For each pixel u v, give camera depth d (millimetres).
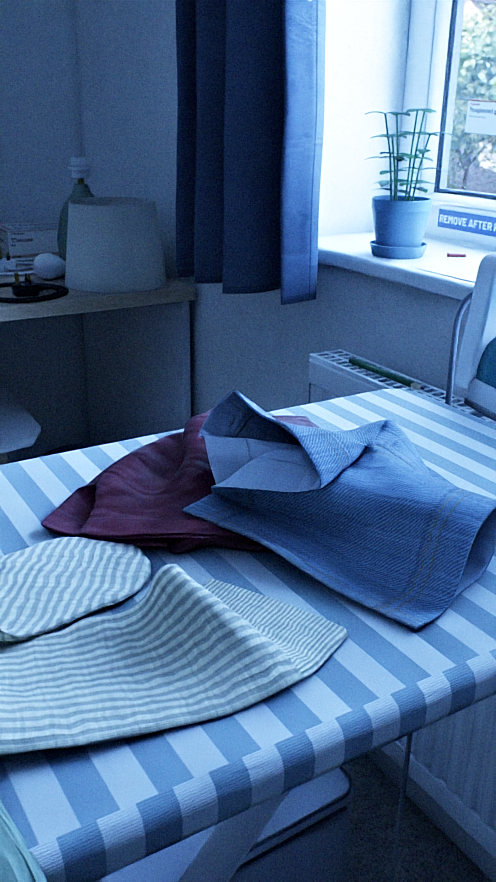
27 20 2044
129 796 304
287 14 1140
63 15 2083
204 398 1867
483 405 722
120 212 1663
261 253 1344
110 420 2316
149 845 301
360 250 1312
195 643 369
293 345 1516
